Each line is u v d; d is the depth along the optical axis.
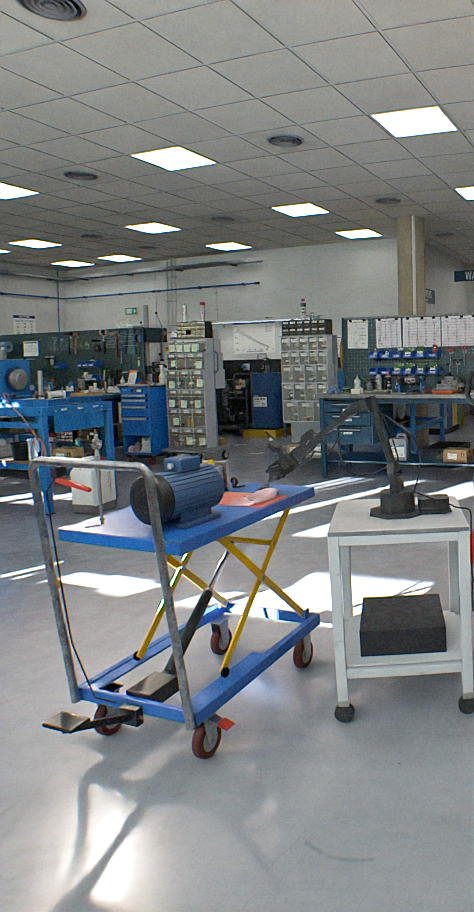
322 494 5.884
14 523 4.694
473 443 9.170
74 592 3.276
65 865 1.433
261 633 2.841
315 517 5.025
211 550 4.117
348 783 1.778
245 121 4.790
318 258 10.493
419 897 1.358
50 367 8.515
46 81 3.816
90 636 2.736
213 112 4.560
